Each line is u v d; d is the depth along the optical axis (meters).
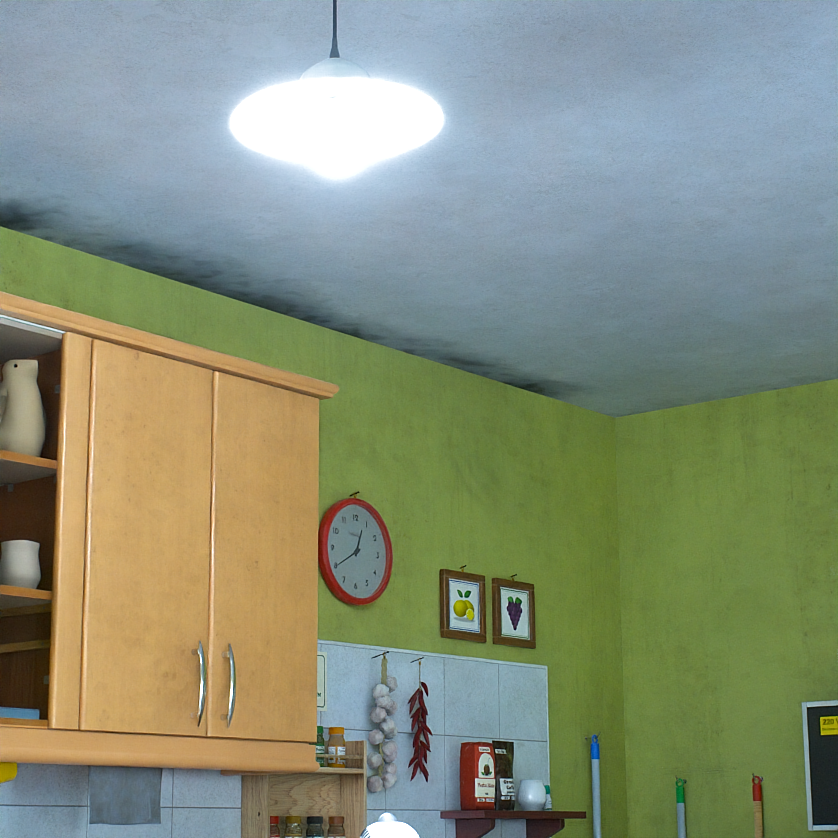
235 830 4.263
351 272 4.335
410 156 3.599
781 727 5.300
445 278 4.387
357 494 4.801
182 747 3.784
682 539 5.621
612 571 5.713
